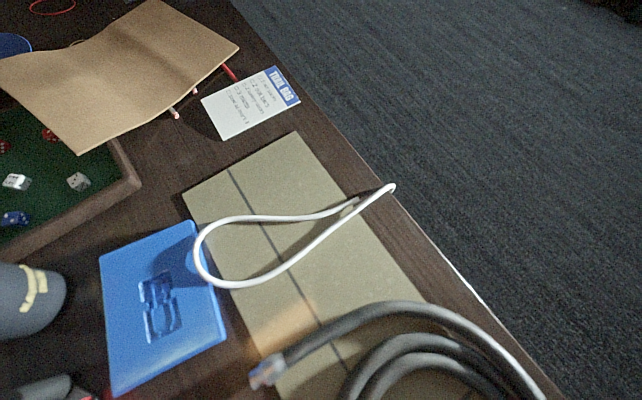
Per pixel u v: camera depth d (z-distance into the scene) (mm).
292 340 308
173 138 422
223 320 318
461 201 1215
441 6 1764
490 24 1691
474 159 1302
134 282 324
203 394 291
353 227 361
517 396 278
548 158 1304
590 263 1109
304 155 406
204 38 498
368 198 367
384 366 288
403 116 1406
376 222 366
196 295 317
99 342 311
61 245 355
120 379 286
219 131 422
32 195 377
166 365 290
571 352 987
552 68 1538
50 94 400
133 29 509
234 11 545
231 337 311
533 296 1057
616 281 1083
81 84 422
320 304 323
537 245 1136
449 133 1363
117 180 386
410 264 344
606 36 1634
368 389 278
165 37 498
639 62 1547
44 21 530
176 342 298
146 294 320
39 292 294
